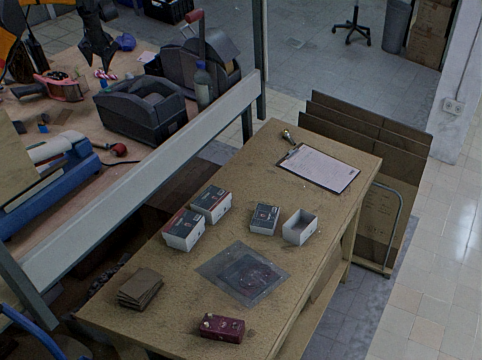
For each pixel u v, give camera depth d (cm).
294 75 388.3
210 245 146.1
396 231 247.4
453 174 350.3
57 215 129.5
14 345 166.7
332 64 416.0
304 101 366.4
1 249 97.9
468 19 278.3
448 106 318.7
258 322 132.4
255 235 153.1
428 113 400.2
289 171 177.4
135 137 154.5
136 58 187.5
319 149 191.3
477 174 357.9
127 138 156.2
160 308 128.0
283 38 425.7
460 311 264.6
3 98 154.5
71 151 134.6
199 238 146.8
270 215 156.5
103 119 153.1
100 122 158.1
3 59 133.1
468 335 254.8
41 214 128.5
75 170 133.8
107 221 127.5
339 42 447.4
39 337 96.1
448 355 243.2
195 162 208.8
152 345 120.7
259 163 176.8
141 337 121.3
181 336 124.2
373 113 230.7
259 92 189.2
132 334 121.3
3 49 131.7
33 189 123.3
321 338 231.7
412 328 248.9
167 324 125.4
